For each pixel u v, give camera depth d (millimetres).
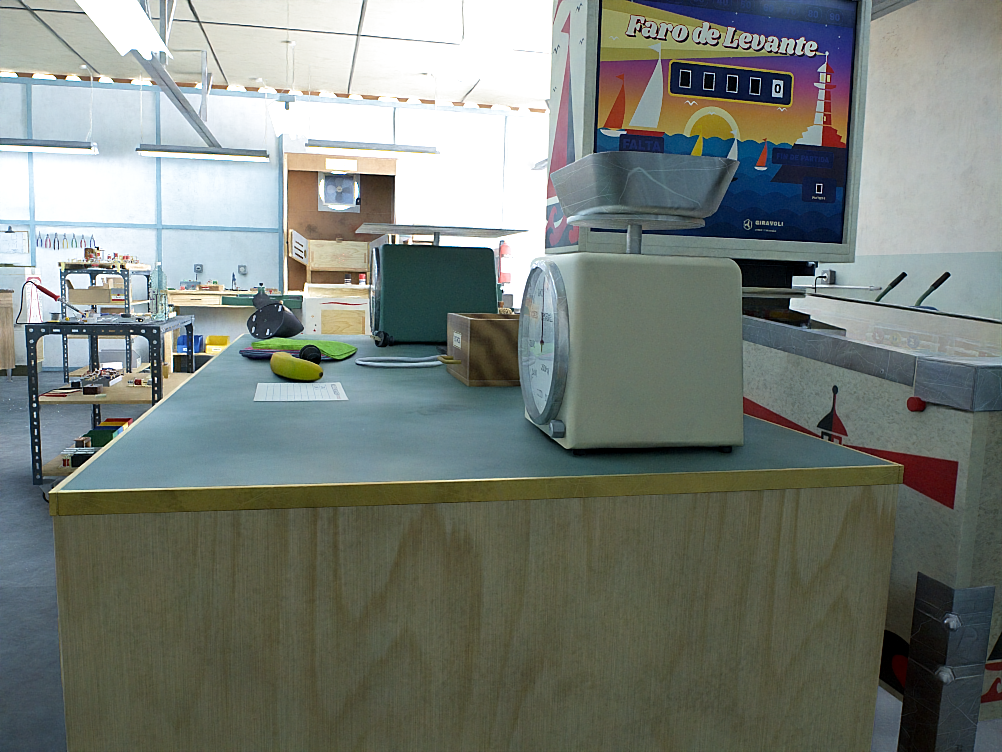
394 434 714
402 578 557
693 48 1767
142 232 7988
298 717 552
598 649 599
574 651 595
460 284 1653
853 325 1683
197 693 533
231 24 5983
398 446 664
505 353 1048
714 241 1823
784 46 1817
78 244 7863
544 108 8725
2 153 7598
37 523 3173
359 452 637
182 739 535
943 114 3948
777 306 1921
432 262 1634
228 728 541
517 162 8784
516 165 8785
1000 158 3611
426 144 8532
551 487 572
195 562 522
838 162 1887
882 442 920
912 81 4156
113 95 7764
